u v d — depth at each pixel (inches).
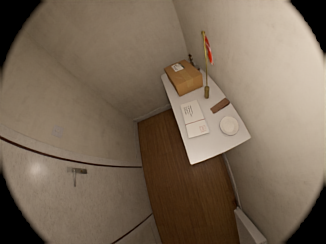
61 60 17.03
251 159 14.98
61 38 11.34
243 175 19.67
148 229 25.98
